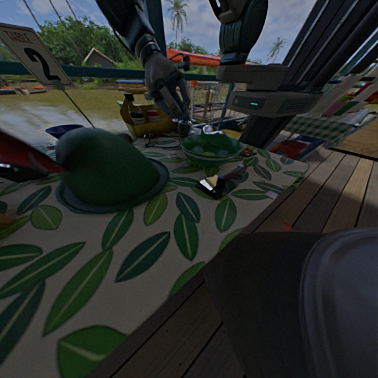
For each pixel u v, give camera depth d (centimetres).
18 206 18.2
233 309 21.3
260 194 21.1
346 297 11.6
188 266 12.7
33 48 20.8
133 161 15.2
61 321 9.6
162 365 42.3
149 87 25.5
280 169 27.5
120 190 16.2
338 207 98.4
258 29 32.1
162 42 50.6
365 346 9.4
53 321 9.6
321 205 99.6
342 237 16.0
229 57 37.4
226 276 27.9
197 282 60.0
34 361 8.2
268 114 39.9
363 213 94.1
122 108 36.4
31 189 21.1
